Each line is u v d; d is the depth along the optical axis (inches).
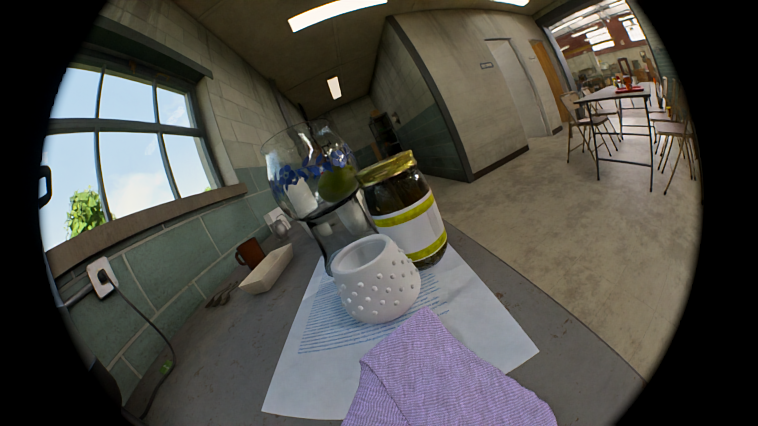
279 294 12.15
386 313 5.54
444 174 125.55
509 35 78.39
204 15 24.33
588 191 34.89
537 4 52.14
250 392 4.07
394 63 104.81
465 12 74.26
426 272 8.38
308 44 77.02
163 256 13.60
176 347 7.26
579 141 64.13
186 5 15.18
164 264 13.29
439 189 111.45
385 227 8.03
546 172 61.32
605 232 21.08
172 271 14.14
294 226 37.15
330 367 5.12
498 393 2.17
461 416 2.04
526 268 31.90
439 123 97.32
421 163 162.74
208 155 34.90
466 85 85.93
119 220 7.64
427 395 2.99
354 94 194.96
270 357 6.17
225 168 37.70
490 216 58.77
